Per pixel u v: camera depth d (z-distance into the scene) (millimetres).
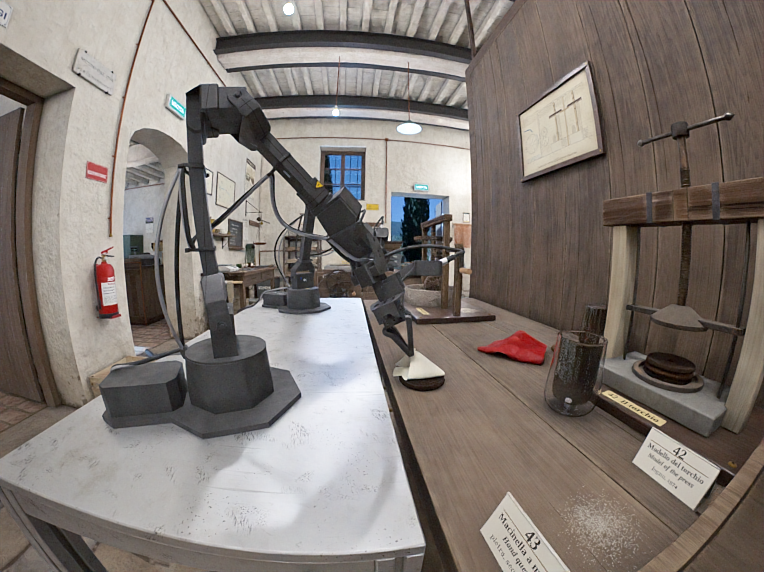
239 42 2321
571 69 562
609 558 106
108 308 1250
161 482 164
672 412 219
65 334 996
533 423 307
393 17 2262
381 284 437
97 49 852
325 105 4060
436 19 2266
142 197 4447
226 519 148
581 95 548
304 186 359
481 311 949
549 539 139
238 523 147
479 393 404
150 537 114
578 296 670
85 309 1144
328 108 4174
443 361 545
